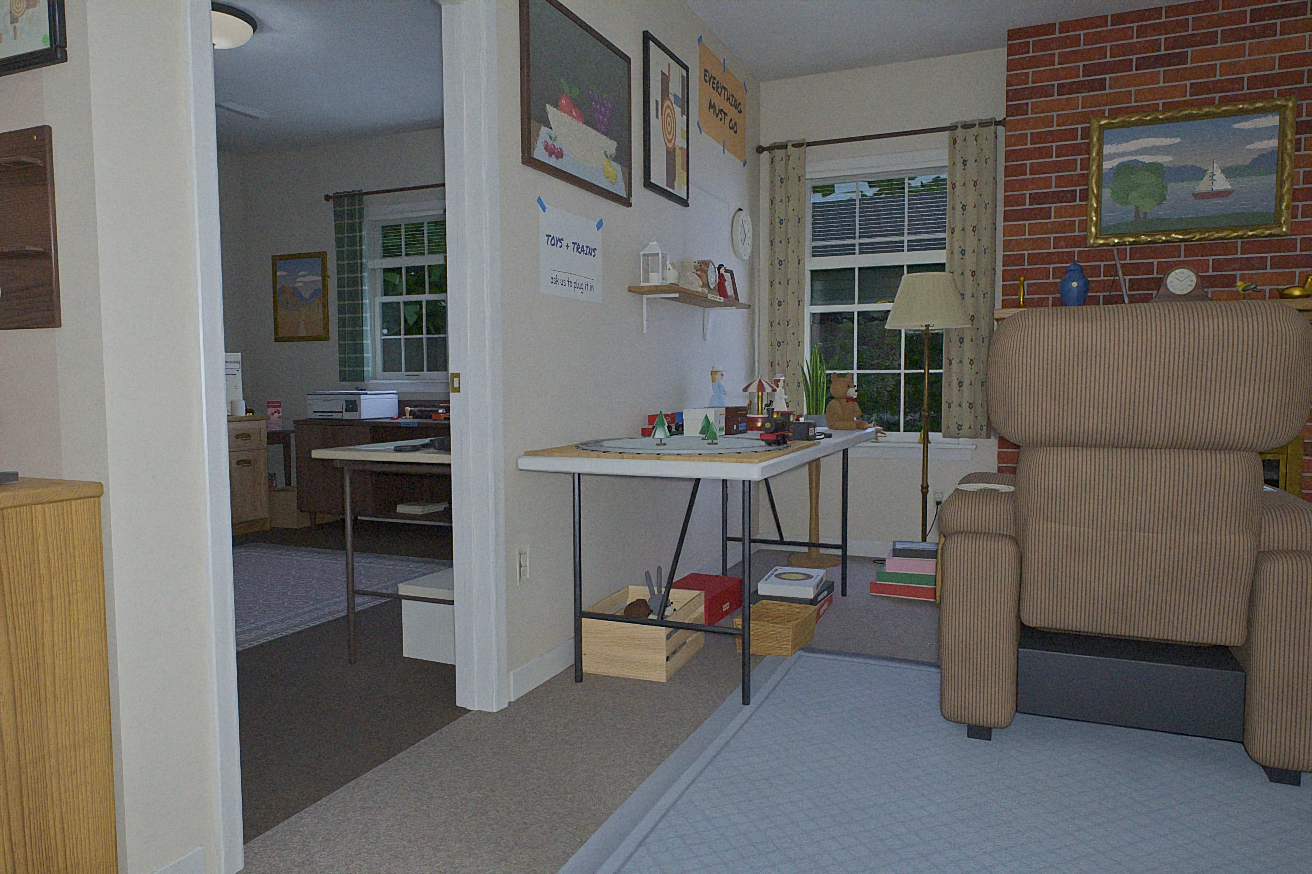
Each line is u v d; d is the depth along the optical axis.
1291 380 1.873
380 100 5.158
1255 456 1.972
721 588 3.581
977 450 4.553
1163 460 2.014
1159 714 2.160
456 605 2.605
